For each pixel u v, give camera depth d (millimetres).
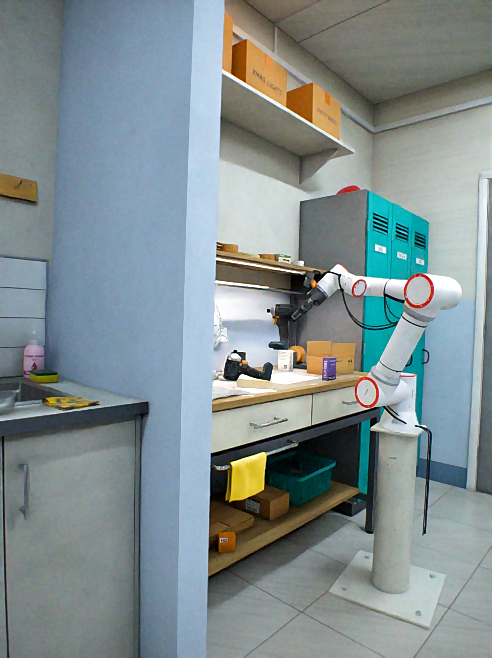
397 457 1663
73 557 1020
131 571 1143
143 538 1156
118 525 1110
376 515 1734
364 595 1661
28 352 1420
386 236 2487
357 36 2463
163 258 1095
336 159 2909
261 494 1939
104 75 1308
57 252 1515
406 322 1490
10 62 1402
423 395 3020
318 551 2016
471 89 2790
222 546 1600
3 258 1415
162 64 1106
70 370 1442
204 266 1083
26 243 1475
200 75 1047
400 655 1360
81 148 1402
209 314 1101
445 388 2918
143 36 1167
